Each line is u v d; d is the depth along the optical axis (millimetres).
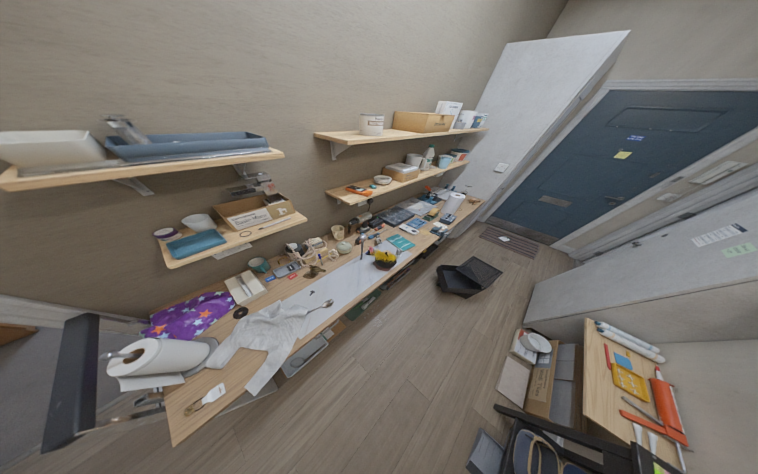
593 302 1047
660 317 838
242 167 553
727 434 587
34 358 1131
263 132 582
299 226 987
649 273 911
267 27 441
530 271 2018
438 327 1439
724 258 710
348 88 671
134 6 321
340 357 1231
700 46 1140
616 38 920
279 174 712
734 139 1241
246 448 890
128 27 330
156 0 331
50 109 331
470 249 2279
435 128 910
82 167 297
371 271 962
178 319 673
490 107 1401
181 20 360
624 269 1055
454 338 1377
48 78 313
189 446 885
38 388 1022
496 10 912
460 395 1103
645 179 1586
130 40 339
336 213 1137
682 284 755
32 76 304
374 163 1063
